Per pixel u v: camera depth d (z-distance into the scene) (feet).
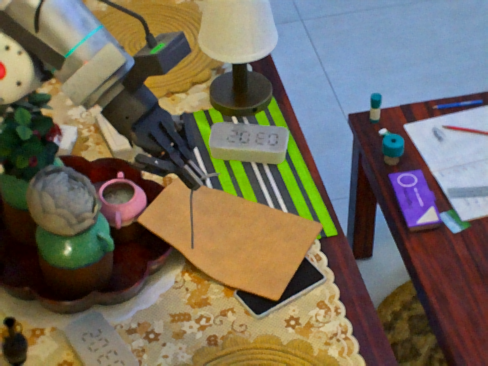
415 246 9.005
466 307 8.603
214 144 8.092
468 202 9.290
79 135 8.334
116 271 7.460
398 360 10.116
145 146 5.840
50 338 7.142
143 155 5.799
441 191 9.398
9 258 7.536
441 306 8.610
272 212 7.808
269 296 7.283
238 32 7.981
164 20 9.183
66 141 8.159
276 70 8.824
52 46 5.739
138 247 7.596
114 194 7.678
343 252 7.603
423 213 9.133
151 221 7.441
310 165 8.141
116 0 9.411
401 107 10.073
